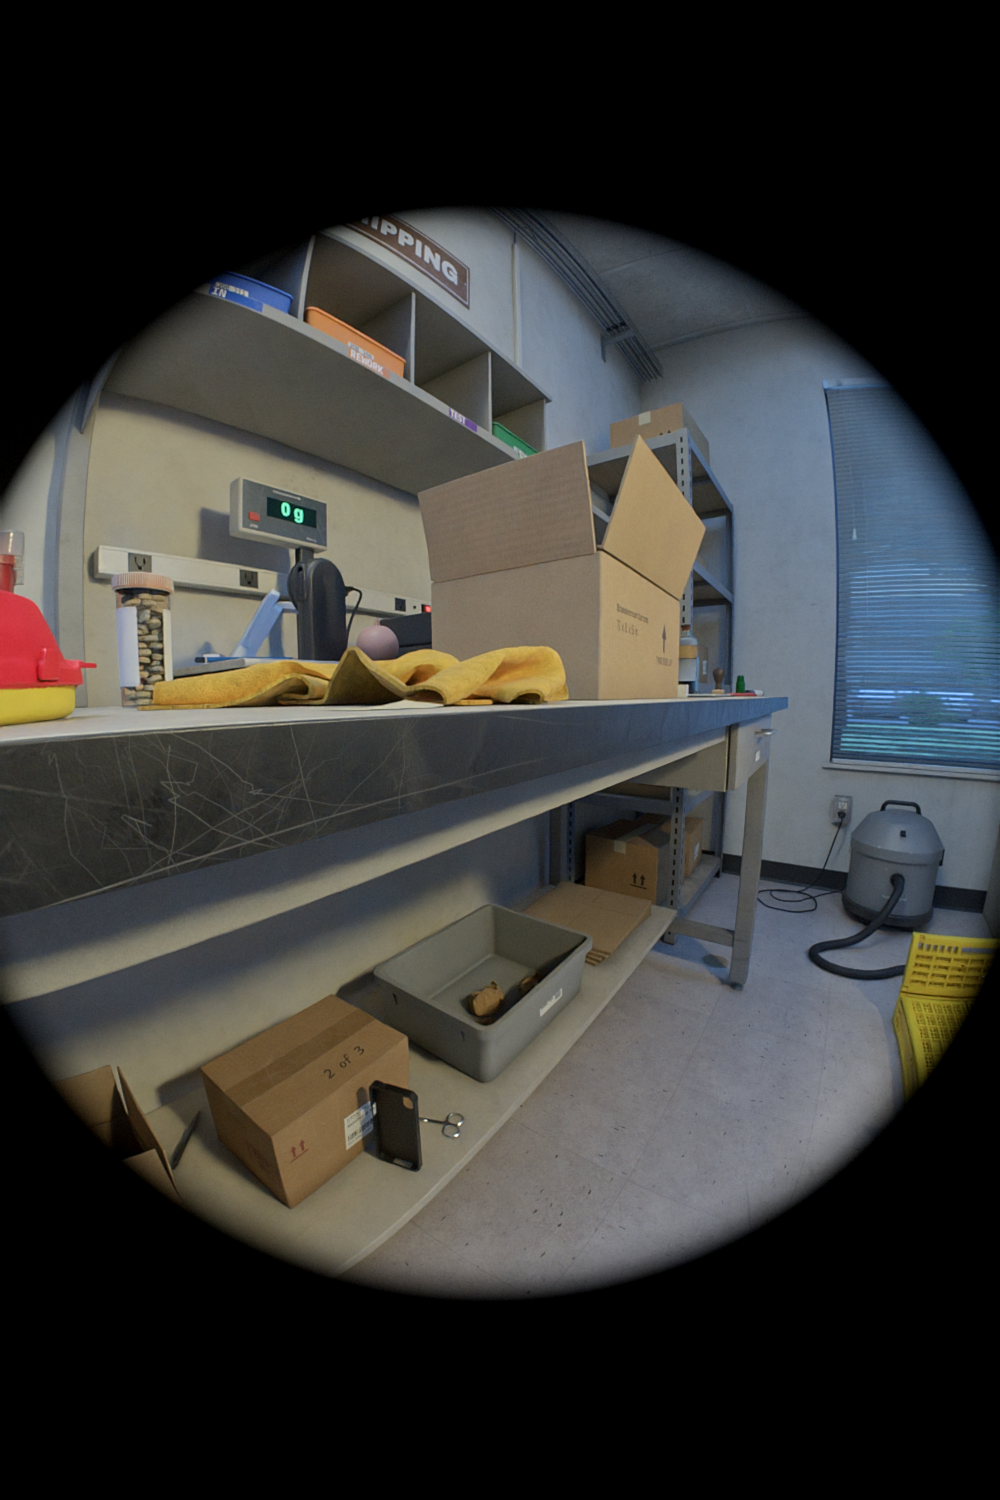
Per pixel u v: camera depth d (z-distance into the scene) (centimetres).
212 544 79.3
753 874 132.7
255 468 83.8
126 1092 52.3
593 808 213.9
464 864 142.3
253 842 11.3
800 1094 95.3
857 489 182.1
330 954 105.6
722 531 219.9
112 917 12.7
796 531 200.2
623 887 182.7
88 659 65.8
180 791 9.8
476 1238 68.7
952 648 167.4
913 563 173.2
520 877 168.1
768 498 205.3
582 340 181.4
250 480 70.7
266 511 73.4
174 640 75.9
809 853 211.1
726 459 213.8
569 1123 94.1
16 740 7.4
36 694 13.3
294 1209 56.2
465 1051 83.6
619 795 178.5
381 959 118.1
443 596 50.9
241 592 83.2
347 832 19.4
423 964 107.6
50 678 13.6
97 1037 67.5
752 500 209.6
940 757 174.6
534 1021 92.8
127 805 9.0
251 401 70.4
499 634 47.2
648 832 193.1
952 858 174.2
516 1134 91.7
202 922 14.9
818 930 171.1
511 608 46.1
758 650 216.7
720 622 225.8
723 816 228.5
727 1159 81.3
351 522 102.3
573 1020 100.4
